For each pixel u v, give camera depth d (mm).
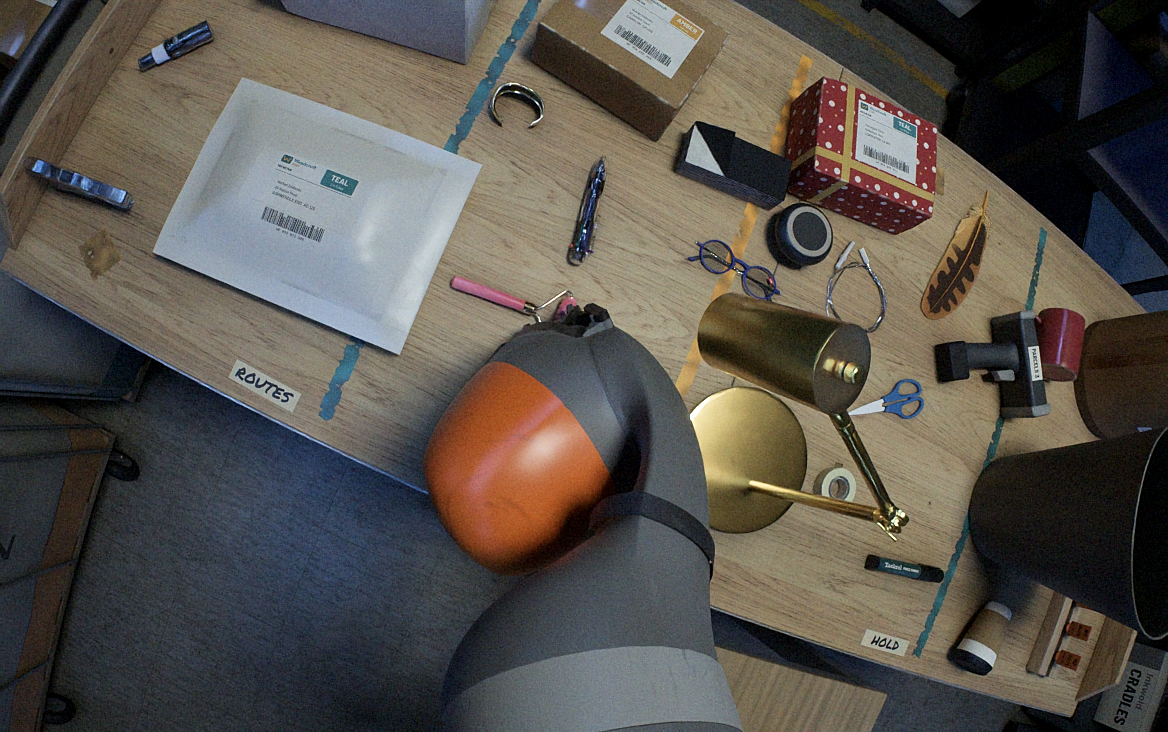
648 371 351
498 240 714
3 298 702
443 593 1498
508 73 730
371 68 699
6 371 770
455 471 327
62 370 926
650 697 210
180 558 1379
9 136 599
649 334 739
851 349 353
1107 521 559
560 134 736
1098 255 2013
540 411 336
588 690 210
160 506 1378
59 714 1189
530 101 732
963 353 780
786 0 1802
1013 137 1714
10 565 910
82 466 1111
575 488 337
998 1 1808
